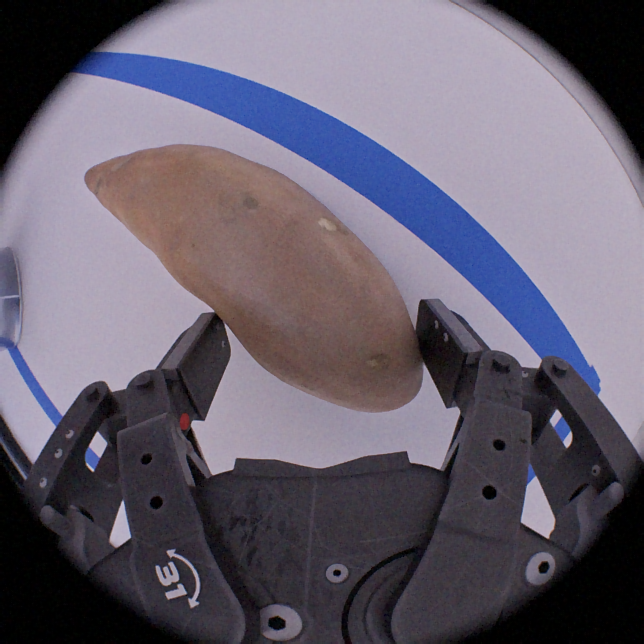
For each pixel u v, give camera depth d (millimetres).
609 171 101
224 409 129
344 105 106
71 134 104
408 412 128
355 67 101
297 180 112
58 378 131
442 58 97
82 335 125
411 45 96
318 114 107
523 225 112
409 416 128
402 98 104
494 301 119
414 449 131
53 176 109
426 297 119
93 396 51
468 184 111
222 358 96
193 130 108
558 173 106
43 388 134
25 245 116
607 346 121
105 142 107
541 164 106
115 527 157
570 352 122
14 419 146
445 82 101
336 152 110
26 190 109
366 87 104
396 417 128
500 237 114
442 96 103
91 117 102
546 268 115
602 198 105
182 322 123
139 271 119
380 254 117
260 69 102
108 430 52
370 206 114
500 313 119
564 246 113
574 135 99
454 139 107
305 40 98
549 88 93
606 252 111
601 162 100
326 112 107
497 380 51
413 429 129
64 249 117
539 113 99
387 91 104
